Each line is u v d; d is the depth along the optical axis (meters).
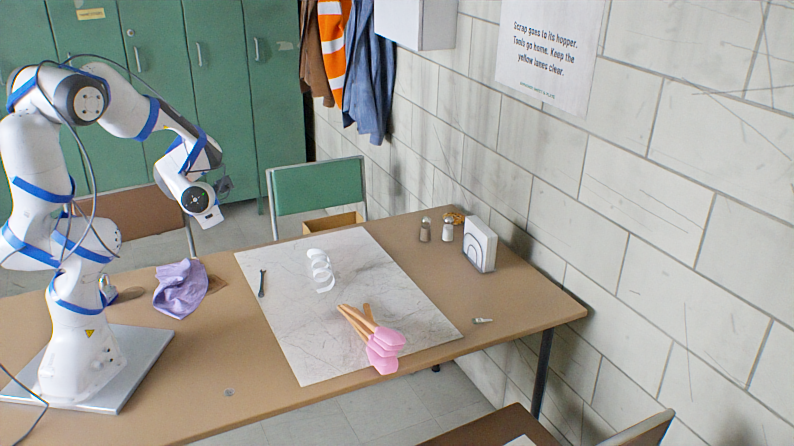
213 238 3.612
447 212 2.309
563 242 1.867
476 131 2.180
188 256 3.431
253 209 3.945
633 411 1.734
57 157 1.264
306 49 3.096
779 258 1.254
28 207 1.268
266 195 3.810
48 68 1.252
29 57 2.949
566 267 1.877
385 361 1.523
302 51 3.172
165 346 1.605
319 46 3.101
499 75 1.988
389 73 2.648
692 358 1.508
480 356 2.477
